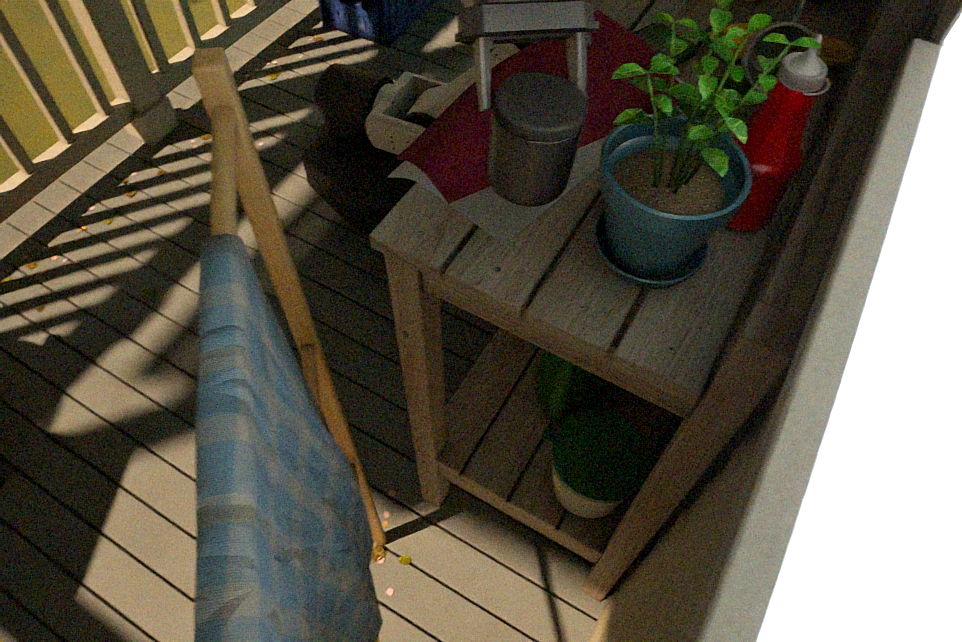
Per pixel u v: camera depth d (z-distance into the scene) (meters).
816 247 0.835
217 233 0.410
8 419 1.534
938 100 0.542
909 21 0.724
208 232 1.854
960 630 0.319
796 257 0.612
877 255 0.449
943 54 0.577
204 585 0.293
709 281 0.708
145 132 1.997
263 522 0.338
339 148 1.772
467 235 0.744
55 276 1.762
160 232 1.851
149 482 1.459
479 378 1.319
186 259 1.801
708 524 0.641
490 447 1.240
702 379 0.643
